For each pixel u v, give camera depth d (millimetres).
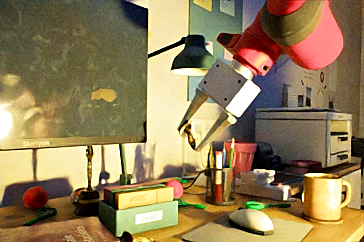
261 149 1478
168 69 1301
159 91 1266
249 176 946
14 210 782
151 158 1241
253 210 666
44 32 598
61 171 967
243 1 1716
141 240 557
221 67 676
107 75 704
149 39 1220
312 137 1501
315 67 596
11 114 558
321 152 1475
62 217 734
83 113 662
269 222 640
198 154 1458
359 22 3504
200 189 1050
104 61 697
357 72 3487
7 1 549
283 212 802
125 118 743
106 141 706
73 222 612
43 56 597
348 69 3227
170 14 1302
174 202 689
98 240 524
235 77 646
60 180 965
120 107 732
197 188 1065
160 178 1280
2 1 543
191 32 1384
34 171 907
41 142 598
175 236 626
